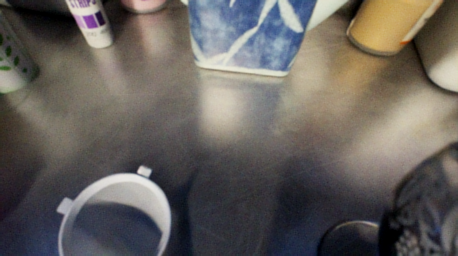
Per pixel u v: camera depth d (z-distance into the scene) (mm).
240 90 255
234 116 234
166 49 289
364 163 210
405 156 216
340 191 193
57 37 293
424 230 72
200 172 197
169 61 277
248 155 209
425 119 243
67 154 201
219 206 182
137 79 257
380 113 245
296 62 287
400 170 207
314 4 200
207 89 253
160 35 305
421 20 260
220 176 196
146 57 279
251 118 233
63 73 257
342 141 222
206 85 257
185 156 205
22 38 289
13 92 238
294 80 268
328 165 207
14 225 167
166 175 194
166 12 338
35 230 166
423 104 256
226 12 210
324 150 216
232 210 180
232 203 184
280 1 196
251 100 247
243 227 174
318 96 255
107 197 168
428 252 69
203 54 252
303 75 274
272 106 244
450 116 247
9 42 214
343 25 340
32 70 247
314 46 308
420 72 287
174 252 162
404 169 208
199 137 217
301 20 208
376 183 199
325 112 242
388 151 218
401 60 299
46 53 275
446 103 258
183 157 205
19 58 228
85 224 170
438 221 68
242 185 192
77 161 198
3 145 203
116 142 210
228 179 195
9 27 216
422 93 266
